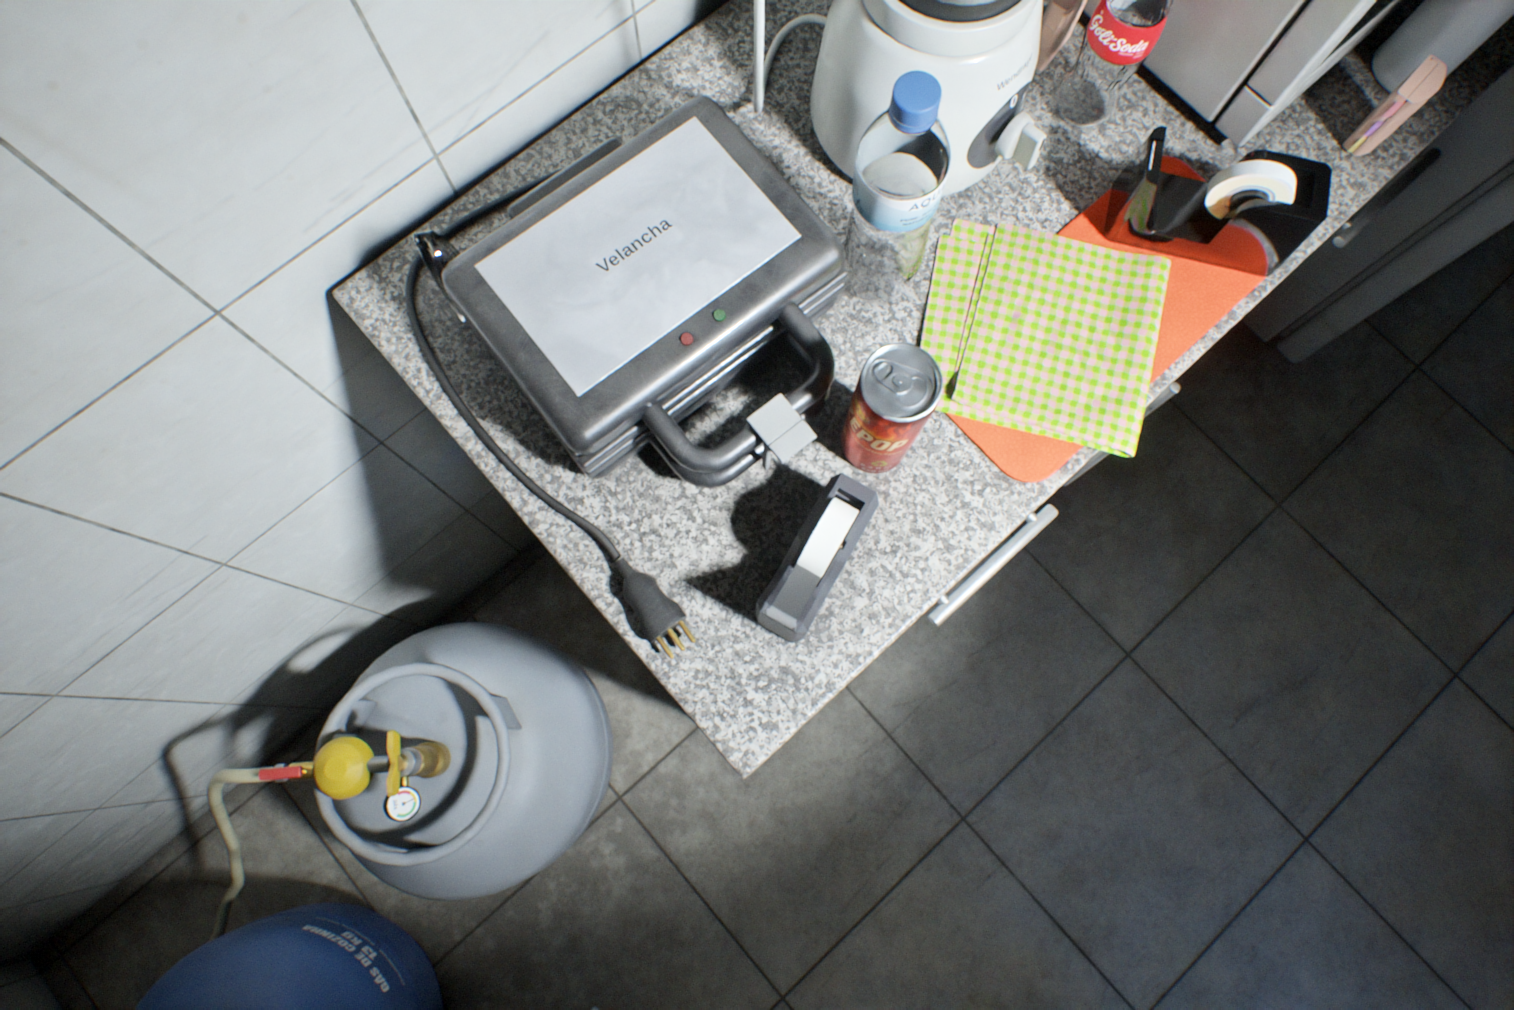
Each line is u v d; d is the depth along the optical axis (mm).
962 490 662
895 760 1448
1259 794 1445
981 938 1388
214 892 1385
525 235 599
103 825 1181
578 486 658
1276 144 735
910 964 1377
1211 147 734
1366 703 1482
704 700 623
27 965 1348
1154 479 1567
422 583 1316
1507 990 1383
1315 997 1376
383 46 570
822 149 727
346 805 1059
